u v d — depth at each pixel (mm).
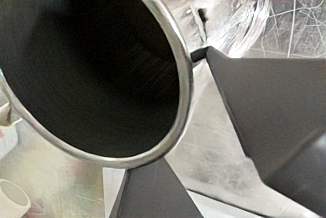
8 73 121
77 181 360
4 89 121
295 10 175
